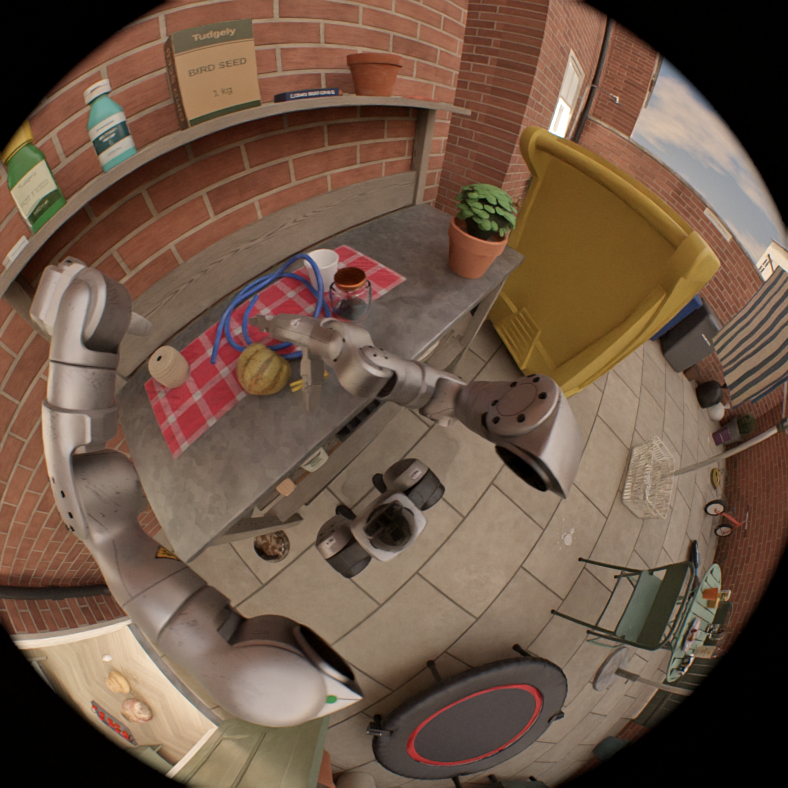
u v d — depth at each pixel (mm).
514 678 507
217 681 57
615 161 1132
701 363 1453
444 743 331
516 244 1033
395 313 534
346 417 426
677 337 1484
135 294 378
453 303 557
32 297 144
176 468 365
